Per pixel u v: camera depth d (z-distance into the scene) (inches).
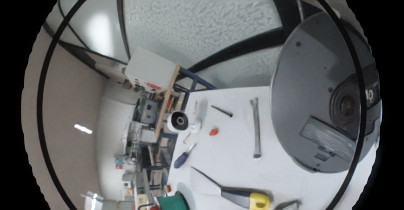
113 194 75.66
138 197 20.04
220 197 5.69
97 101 66.97
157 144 124.24
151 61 14.27
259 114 5.70
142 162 40.73
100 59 47.81
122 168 92.74
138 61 12.79
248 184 4.62
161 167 43.12
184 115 9.70
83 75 32.92
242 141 6.17
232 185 5.44
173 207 7.16
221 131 8.02
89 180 40.98
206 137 9.31
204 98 11.51
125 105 95.99
